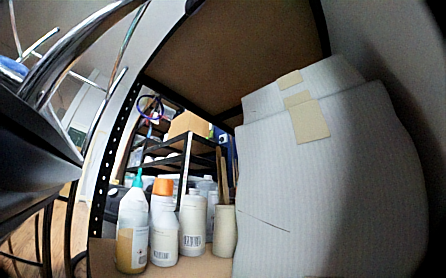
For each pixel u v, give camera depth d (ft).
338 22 0.584
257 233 0.508
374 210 0.233
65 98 9.018
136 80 1.430
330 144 0.445
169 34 0.947
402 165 0.200
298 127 0.572
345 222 0.294
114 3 0.244
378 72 0.416
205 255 0.834
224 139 4.320
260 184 0.605
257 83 1.598
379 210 0.219
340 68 0.500
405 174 0.182
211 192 1.373
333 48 0.911
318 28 0.830
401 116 0.311
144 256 0.536
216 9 0.858
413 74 0.167
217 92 1.808
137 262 0.481
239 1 0.781
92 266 0.363
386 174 0.243
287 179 0.525
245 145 0.758
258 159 0.667
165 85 1.713
